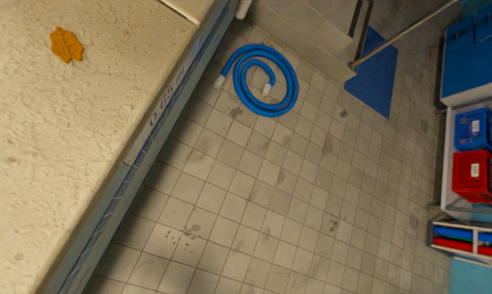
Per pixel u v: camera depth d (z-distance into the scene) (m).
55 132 0.263
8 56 0.258
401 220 1.732
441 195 2.010
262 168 1.317
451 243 1.669
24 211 0.239
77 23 0.293
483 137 1.807
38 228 0.242
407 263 1.674
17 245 0.233
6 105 0.249
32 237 0.238
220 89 1.298
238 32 1.422
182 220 1.087
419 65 2.259
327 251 1.400
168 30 0.343
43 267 0.238
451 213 1.783
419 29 2.392
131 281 0.960
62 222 0.251
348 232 1.496
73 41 0.285
